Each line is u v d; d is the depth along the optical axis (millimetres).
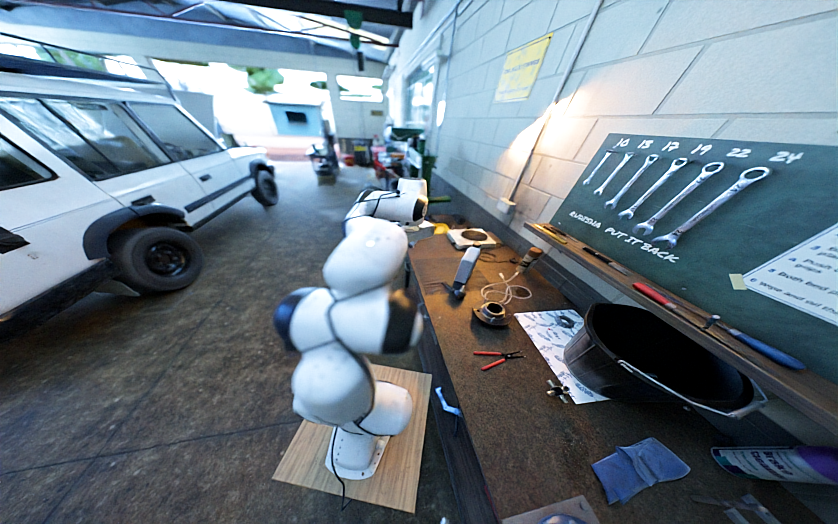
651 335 689
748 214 504
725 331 526
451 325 872
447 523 391
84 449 1050
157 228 1798
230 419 1181
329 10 2632
